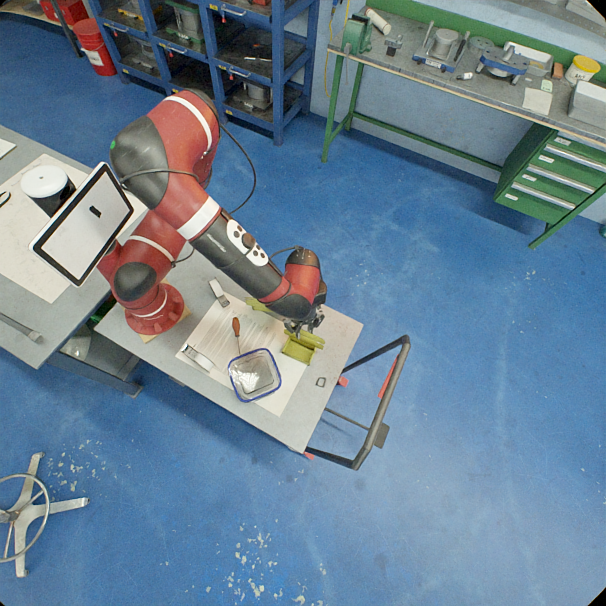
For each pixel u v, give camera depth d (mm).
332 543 1516
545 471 1703
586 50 1795
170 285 1171
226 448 1676
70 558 1441
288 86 2809
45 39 3321
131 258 792
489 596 1455
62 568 1423
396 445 1724
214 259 579
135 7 2511
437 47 1798
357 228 2381
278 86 2283
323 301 879
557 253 2374
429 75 1783
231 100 2679
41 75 3032
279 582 1442
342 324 1161
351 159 2716
